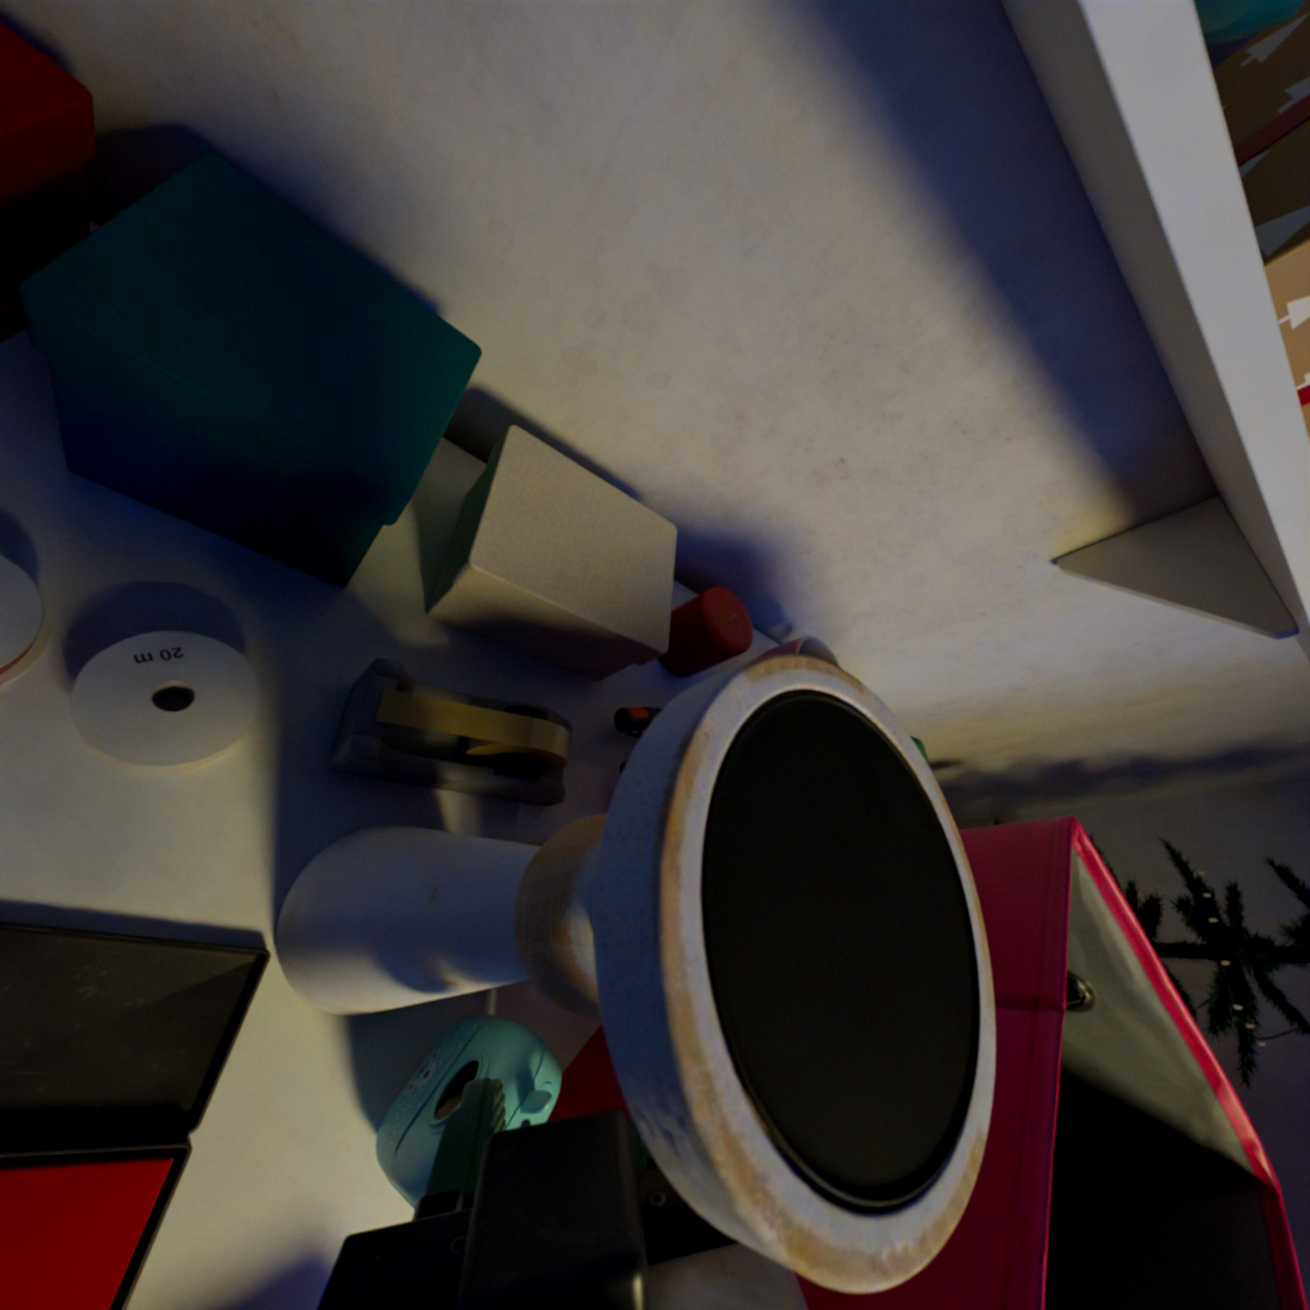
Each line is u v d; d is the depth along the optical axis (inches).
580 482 16.64
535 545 14.68
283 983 11.13
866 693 5.15
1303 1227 29.71
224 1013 10.36
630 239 13.55
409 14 10.66
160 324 9.29
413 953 7.91
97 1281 8.25
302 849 12.07
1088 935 13.71
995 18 9.97
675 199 12.76
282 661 13.04
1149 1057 14.08
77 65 11.79
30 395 11.70
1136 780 39.21
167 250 9.78
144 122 12.52
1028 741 35.52
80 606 11.08
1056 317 14.08
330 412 10.73
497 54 11.01
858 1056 3.49
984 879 12.25
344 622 14.25
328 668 13.63
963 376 15.63
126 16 11.08
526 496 15.06
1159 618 23.80
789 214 12.79
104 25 11.22
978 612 24.69
